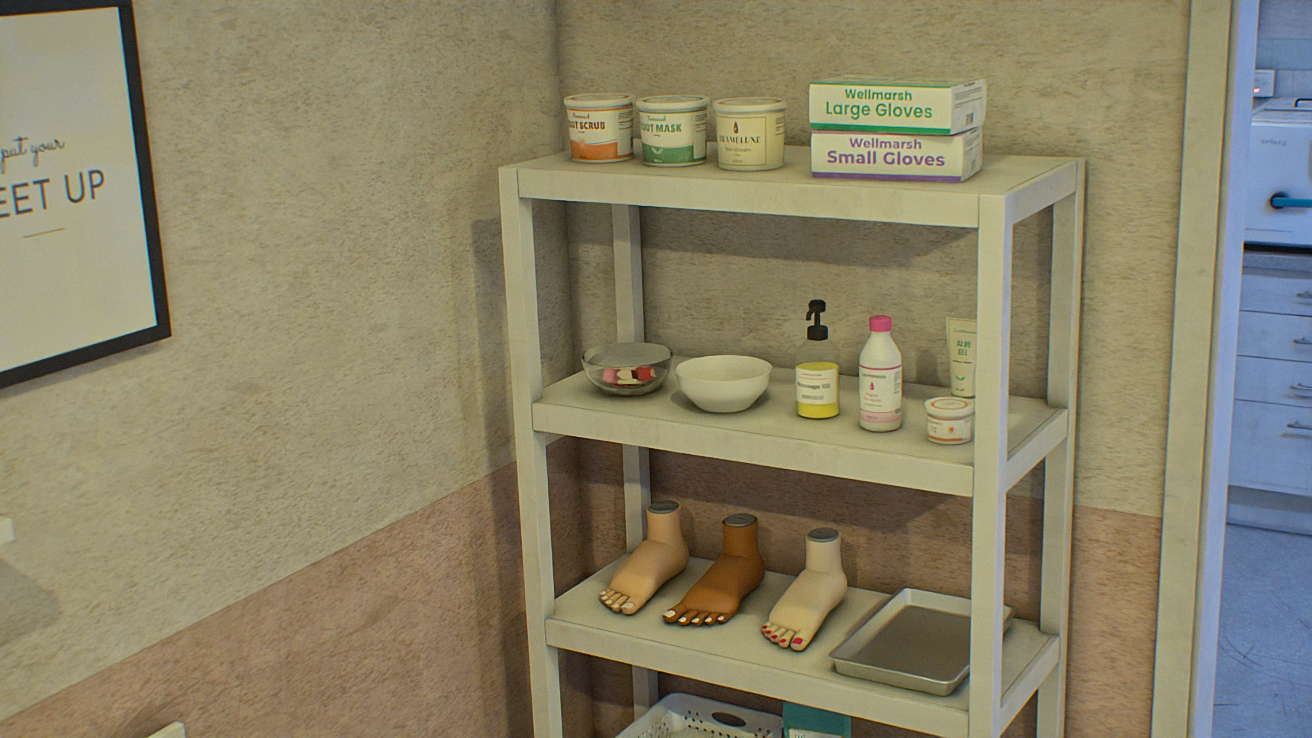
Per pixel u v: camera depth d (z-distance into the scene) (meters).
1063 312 2.408
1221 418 2.430
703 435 2.416
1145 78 2.314
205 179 2.147
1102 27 2.326
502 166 2.485
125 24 1.971
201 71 2.120
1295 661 4.284
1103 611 2.558
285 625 2.378
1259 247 4.983
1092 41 2.339
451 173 2.593
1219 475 2.466
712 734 2.953
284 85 2.252
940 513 2.661
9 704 1.972
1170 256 2.361
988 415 2.170
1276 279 4.910
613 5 2.729
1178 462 2.422
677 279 2.805
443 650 2.718
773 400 2.534
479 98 2.634
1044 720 2.600
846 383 2.610
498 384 2.769
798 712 2.728
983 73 2.433
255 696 2.340
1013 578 2.623
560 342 2.918
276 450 2.321
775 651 2.527
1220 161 2.281
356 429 2.465
